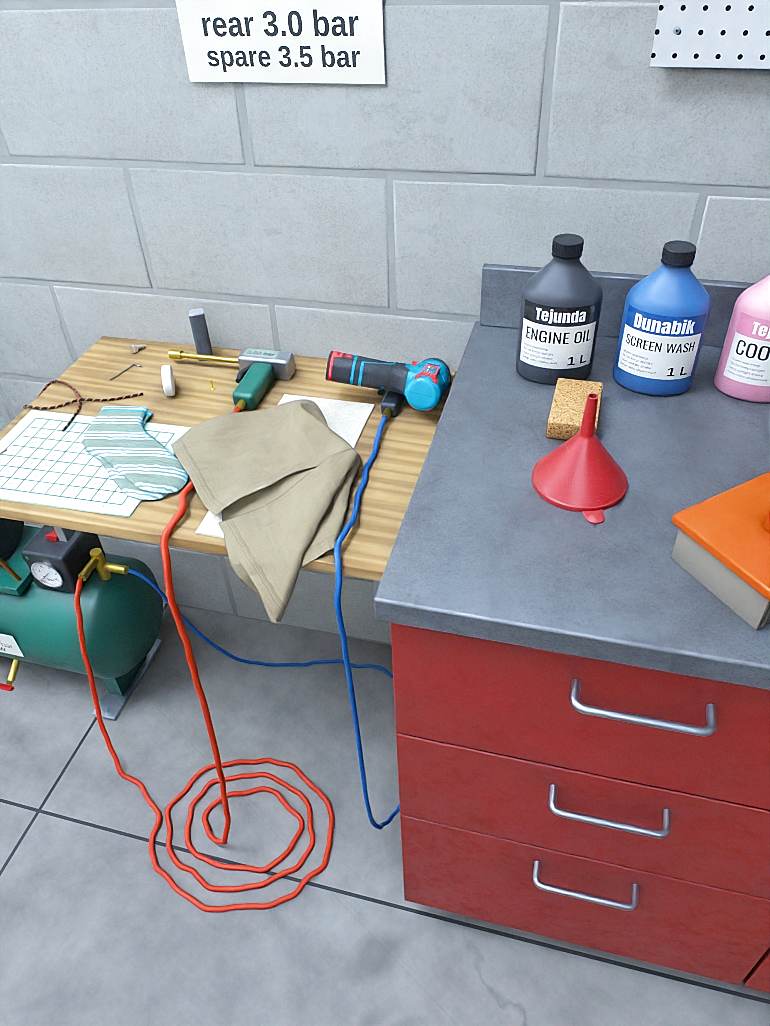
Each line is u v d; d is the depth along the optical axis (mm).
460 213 1170
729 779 889
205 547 1056
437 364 1251
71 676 1888
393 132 1118
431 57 1041
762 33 907
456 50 1027
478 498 938
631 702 845
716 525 794
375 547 1026
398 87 1076
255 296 1363
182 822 1593
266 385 1310
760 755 846
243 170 1217
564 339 1063
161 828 1585
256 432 1227
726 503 819
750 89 968
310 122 1139
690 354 1039
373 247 1243
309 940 1411
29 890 1501
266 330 1402
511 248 1184
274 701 1807
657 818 981
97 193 1310
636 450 995
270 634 1959
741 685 782
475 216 1167
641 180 1072
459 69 1041
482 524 903
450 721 961
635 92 1004
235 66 1110
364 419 1245
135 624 1660
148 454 1174
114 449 1188
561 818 1043
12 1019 1333
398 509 1082
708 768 886
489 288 1214
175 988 1360
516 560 857
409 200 1178
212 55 1109
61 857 1548
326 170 1182
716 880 1043
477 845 1157
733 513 806
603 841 1053
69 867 1532
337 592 1005
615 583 824
